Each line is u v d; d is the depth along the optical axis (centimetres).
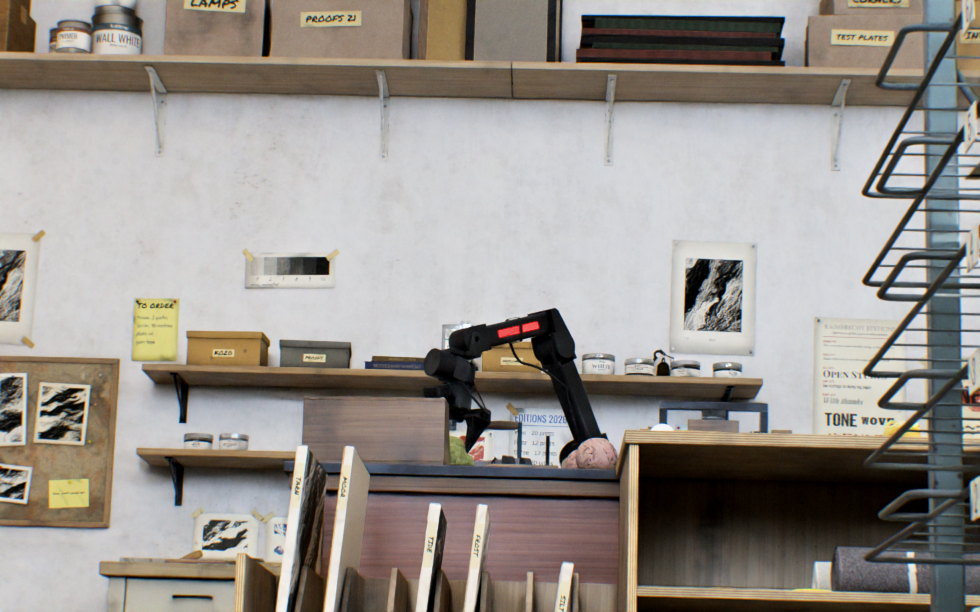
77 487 724.7
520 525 458.7
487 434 725.5
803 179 740.2
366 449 462.4
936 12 212.1
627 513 403.9
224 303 737.4
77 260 742.0
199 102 752.1
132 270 740.7
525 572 456.7
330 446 463.2
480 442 725.0
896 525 445.7
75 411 729.7
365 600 445.8
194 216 743.9
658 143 744.3
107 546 721.9
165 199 745.4
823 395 724.7
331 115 749.7
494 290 735.6
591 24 726.9
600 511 458.8
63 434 728.0
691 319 731.1
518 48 733.2
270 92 750.0
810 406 724.4
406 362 706.9
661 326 731.4
